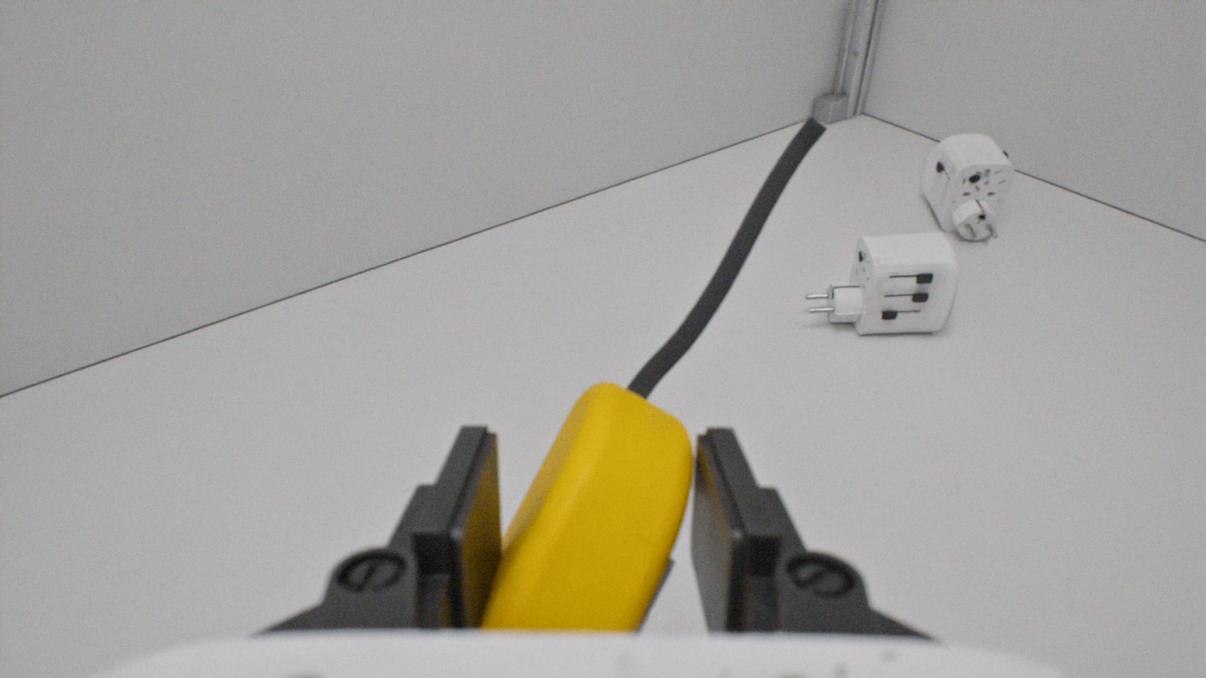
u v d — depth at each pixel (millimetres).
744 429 437
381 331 544
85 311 511
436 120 574
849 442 423
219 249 538
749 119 766
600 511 116
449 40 544
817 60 772
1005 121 674
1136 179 593
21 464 456
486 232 657
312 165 541
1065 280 537
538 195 671
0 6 398
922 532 371
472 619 108
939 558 358
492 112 597
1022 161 674
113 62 439
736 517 103
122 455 456
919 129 762
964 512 379
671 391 469
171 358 535
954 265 453
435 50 543
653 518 118
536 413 461
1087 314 504
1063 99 620
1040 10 609
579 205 687
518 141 627
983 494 387
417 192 601
